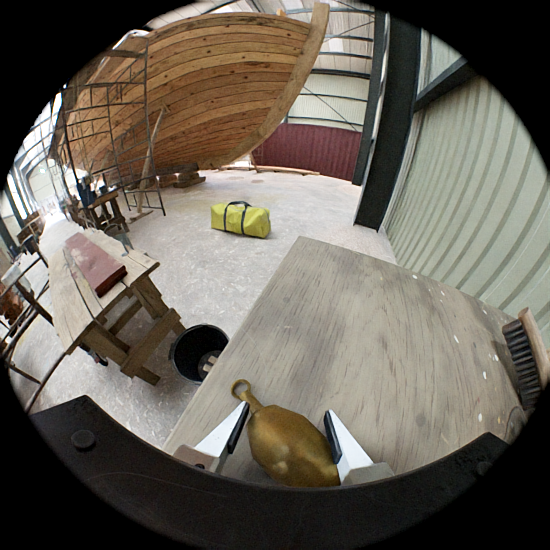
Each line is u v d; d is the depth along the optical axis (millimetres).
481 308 146
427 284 181
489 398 54
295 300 151
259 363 105
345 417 78
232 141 3071
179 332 860
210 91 1797
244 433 69
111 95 1024
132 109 1588
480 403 55
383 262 210
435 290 172
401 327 130
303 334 125
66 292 354
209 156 3542
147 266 514
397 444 57
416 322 134
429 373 93
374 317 139
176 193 3642
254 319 133
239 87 1851
